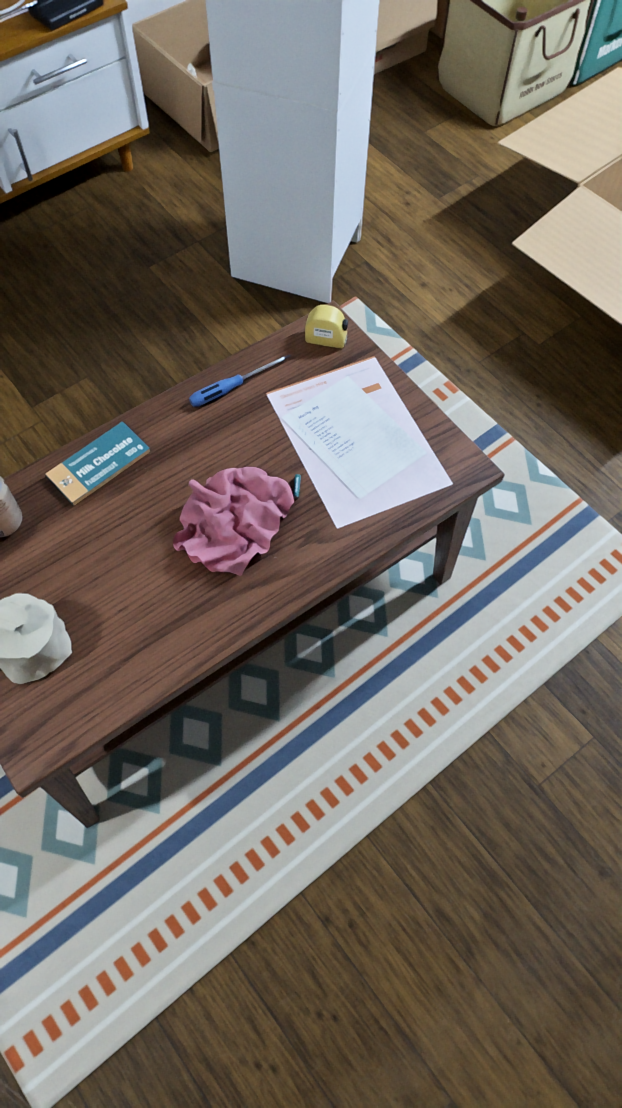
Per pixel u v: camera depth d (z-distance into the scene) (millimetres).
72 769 1463
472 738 1634
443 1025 1414
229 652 1288
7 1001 1418
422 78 2592
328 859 1528
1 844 1538
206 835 1548
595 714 1665
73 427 1973
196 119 2341
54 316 2131
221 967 1451
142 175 2377
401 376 1539
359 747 1626
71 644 1291
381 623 1747
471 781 1602
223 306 2152
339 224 1994
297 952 1463
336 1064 1387
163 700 1257
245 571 1352
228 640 1297
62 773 1286
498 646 1726
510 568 1809
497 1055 1395
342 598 1627
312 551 1370
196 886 1508
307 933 1477
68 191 2344
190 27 2491
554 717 1662
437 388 2028
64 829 1551
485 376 2055
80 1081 1367
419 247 2256
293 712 1657
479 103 2466
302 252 2042
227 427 1482
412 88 2569
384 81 2583
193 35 2516
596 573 1804
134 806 1571
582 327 2131
